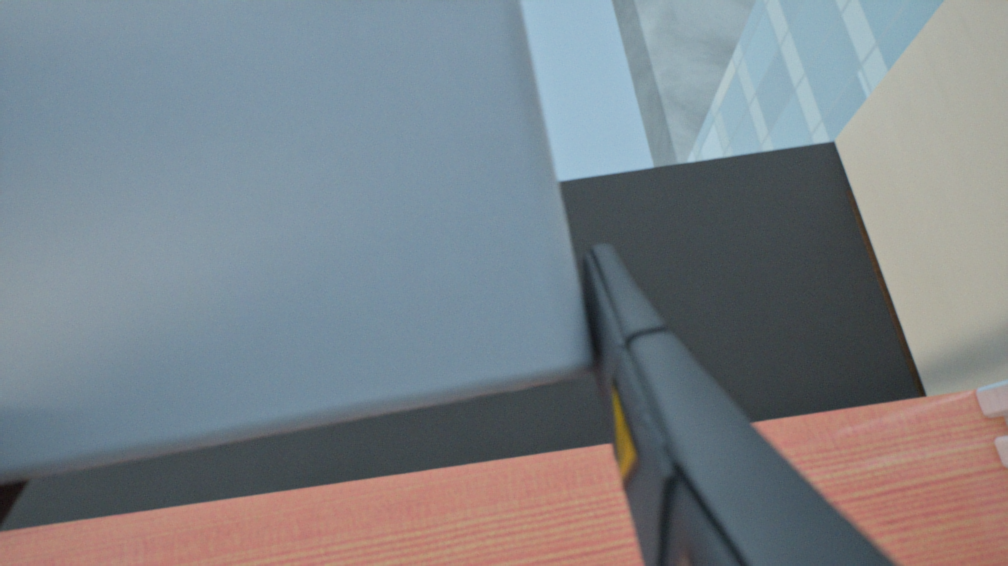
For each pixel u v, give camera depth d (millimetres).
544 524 246
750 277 1220
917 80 1035
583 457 254
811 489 57
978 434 251
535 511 248
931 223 1053
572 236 1261
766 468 59
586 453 254
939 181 1020
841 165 1290
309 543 247
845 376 1152
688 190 1284
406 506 250
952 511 242
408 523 248
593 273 95
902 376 1148
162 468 1143
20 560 249
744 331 1186
